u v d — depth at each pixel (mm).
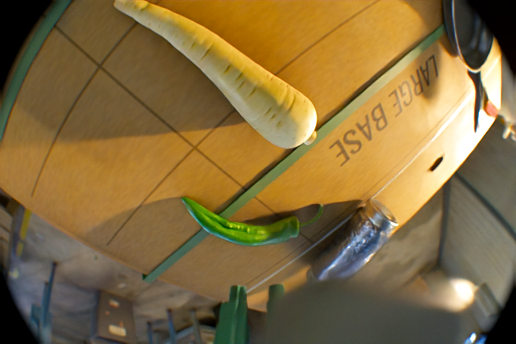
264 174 313
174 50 194
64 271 1291
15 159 177
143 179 261
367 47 246
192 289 420
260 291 497
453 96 343
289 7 198
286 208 363
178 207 300
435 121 364
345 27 225
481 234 1796
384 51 255
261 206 344
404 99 311
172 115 231
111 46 169
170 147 251
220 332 116
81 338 1972
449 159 462
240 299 150
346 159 343
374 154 357
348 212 423
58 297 1431
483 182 1591
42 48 134
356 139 327
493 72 346
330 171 347
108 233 287
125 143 230
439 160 441
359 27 228
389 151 365
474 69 265
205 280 412
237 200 321
